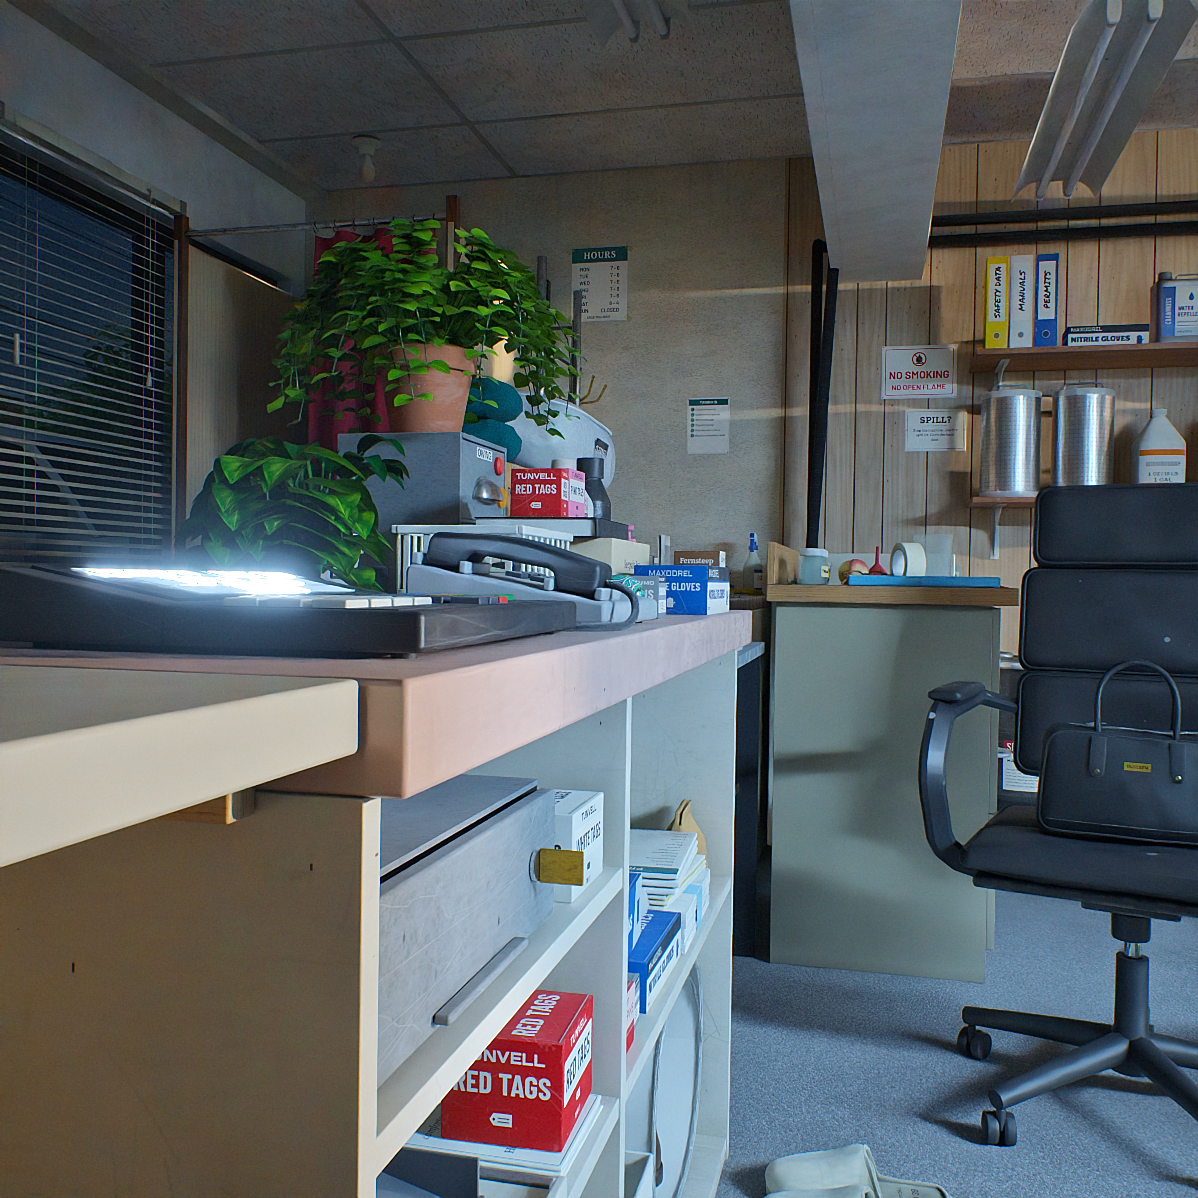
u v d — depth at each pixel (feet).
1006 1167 5.707
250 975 1.621
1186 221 12.487
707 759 5.734
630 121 12.536
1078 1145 5.943
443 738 1.689
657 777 5.797
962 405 13.074
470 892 2.152
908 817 8.461
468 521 5.558
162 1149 1.659
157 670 1.662
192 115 12.297
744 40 10.611
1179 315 11.920
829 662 8.588
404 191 14.710
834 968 8.604
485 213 14.446
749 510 13.678
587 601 3.277
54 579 2.042
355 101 12.097
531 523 4.850
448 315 5.736
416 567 3.445
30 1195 1.715
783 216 13.543
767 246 13.592
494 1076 2.891
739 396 13.692
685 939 4.535
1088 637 7.190
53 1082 1.703
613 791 3.249
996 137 12.837
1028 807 7.052
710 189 13.750
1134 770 5.968
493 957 2.290
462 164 13.916
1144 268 12.594
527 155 13.604
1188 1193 5.488
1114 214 12.477
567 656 2.356
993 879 5.995
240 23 10.438
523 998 2.341
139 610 1.993
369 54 11.017
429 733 1.635
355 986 1.582
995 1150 5.877
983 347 12.668
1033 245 12.871
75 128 10.764
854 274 12.990
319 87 11.762
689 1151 5.465
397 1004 1.830
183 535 3.798
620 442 14.054
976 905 8.351
